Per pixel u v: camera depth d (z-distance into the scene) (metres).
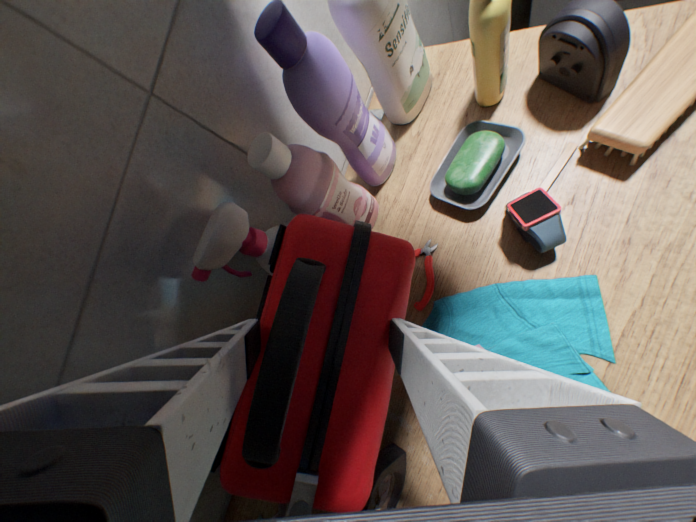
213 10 0.257
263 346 0.109
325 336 0.111
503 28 0.270
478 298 0.335
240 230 0.262
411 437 0.357
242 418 0.105
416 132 0.426
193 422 0.055
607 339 0.268
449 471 0.060
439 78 0.419
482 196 0.350
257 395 0.082
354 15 0.275
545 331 0.288
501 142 0.320
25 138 0.190
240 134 0.316
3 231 0.195
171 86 0.249
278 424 0.083
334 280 0.115
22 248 0.205
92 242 0.238
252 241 0.280
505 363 0.074
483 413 0.050
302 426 0.105
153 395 0.055
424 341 0.087
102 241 0.244
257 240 0.281
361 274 0.114
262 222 0.382
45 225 0.211
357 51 0.321
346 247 0.118
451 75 0.409
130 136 0.236
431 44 0.611
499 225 0.340
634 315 0.262
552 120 0.326
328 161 0.309
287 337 0.085
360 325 0.113
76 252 0.231
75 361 0.255
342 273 0.116
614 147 0.270
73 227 0.225
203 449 0.060
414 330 0.098
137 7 0.215
